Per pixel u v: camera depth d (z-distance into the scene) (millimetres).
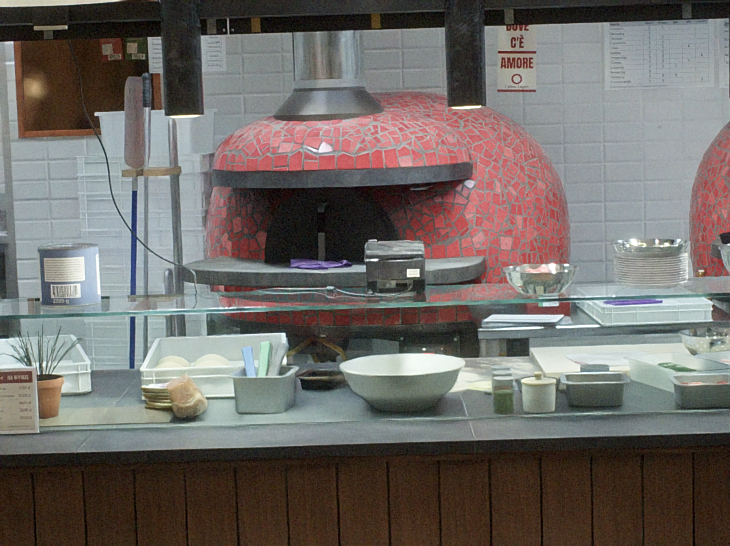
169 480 3873
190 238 7256
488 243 6457
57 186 8148
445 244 6384
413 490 3872
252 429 4009
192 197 7223
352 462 3829
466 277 6098
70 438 3971
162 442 3889
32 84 8086
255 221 6569
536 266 4226
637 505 3876
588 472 3866
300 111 6199
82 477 3874
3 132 8119
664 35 4372
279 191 6516
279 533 3885
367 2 4189
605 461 3864
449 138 6285
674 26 4370
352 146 6030
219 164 6320
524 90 4388
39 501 3877
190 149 7261
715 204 7069
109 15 4195
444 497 3875
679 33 4371
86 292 4154
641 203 8148
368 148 6033
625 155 8122
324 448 3805
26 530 3887
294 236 6392
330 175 6008
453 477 3870
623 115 8101
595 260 8179
